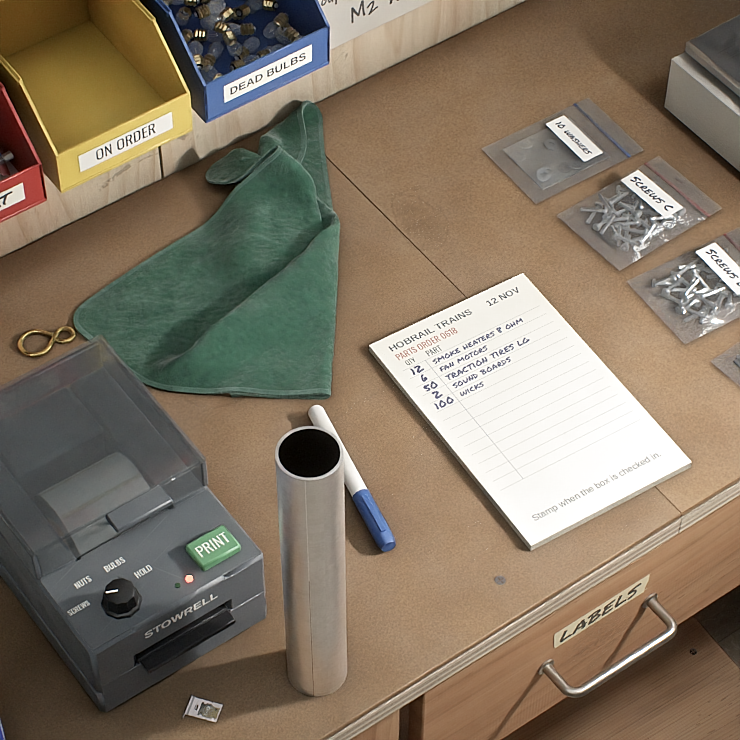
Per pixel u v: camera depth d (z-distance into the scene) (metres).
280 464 1.236
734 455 1.551
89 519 1.402
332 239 1.654
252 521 1.513
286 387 1.583
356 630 1.457
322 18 1.493
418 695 1.450
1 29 1.495
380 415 1.573
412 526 1.511
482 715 1.563
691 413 1.575
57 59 1.516
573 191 1.717
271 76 1.492
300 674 1.407
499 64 1.811
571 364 1.596
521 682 1.566
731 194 1.715
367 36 1.767
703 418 1.572
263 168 1.679
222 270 1.654
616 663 1.570
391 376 1.594
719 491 1.533
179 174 1.729
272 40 1.532
